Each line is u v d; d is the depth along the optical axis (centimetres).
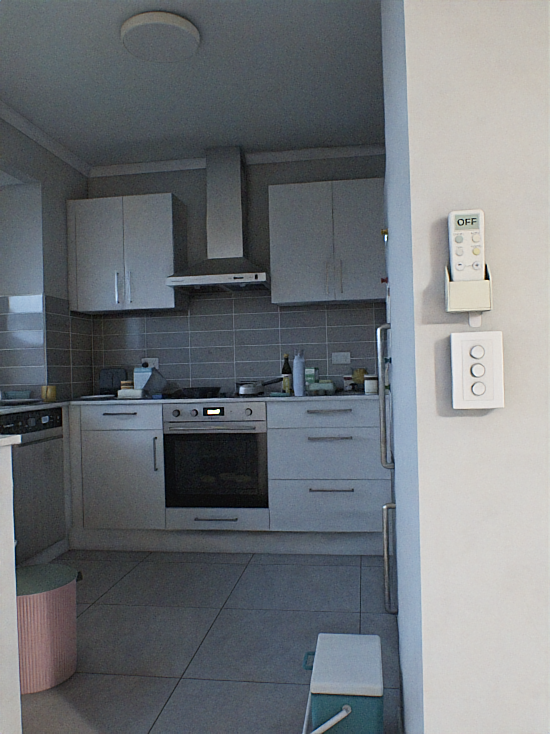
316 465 329.1
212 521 337.7
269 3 228.8
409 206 96.1
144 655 219.0
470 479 92.4
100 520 347.4
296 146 379.7
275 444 332.4
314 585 286.1
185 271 360.0
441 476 93.0
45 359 349.8
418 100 93.3
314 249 356.9
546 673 90.8
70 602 205.1
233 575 303.3
